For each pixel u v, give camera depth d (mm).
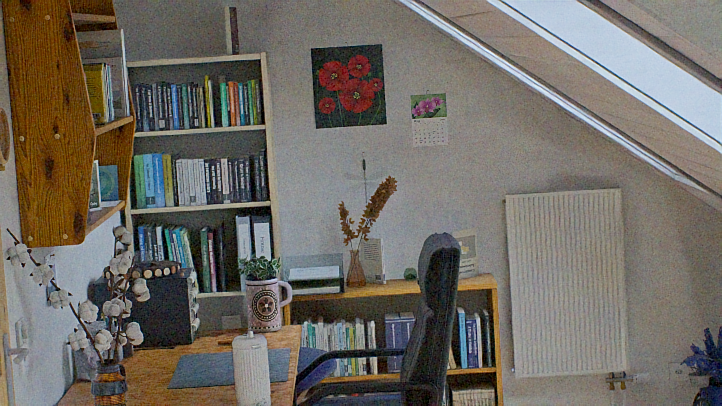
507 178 7264
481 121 7236
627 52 3653
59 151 4831
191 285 6140
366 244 7214
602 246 7207
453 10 5075
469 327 7036
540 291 7225
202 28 7181
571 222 7194
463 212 7277
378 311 7294
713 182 5328
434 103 7220
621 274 7221
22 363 4709
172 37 7184
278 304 6185
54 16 4790
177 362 5680
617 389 7368
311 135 7235
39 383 5001
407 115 7230
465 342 7050
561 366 7261
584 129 7245
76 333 4792
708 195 6435
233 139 7208
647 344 7348
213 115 6952
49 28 4794
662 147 5207
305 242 7284
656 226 7293
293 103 7219
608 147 7254
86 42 5067
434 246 5322
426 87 7218
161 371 5540
